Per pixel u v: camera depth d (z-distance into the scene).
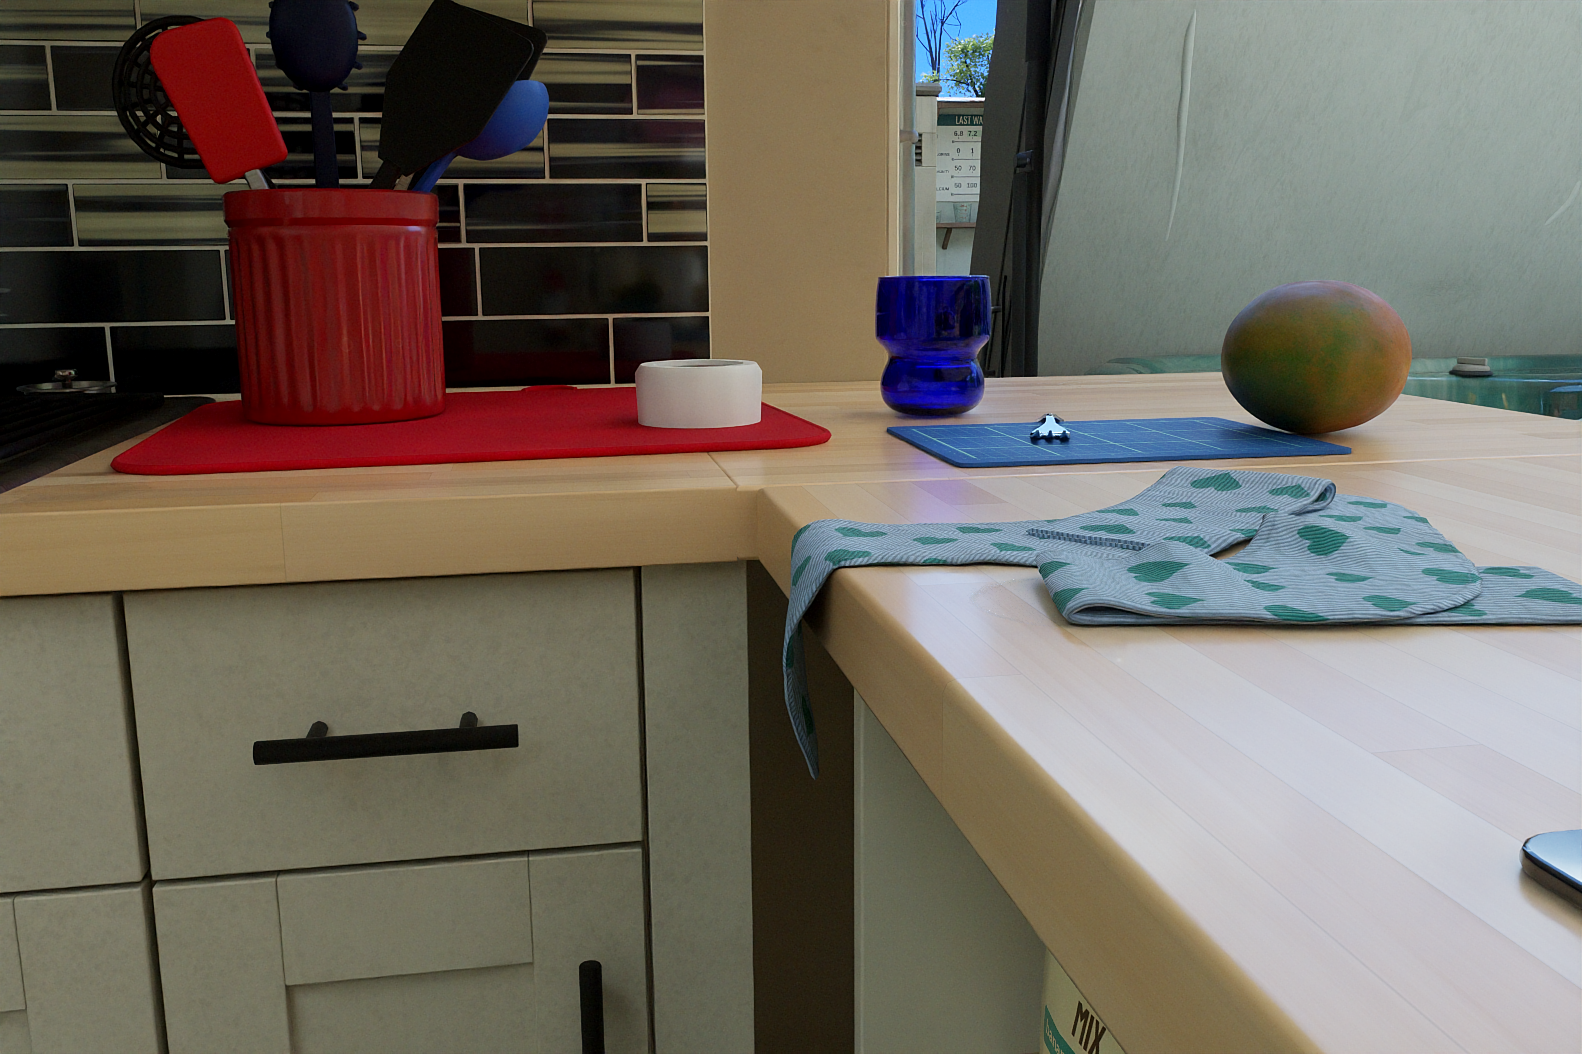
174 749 0.705
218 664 0.702
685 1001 0.782
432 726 0.726
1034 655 0.403
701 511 0.712
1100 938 0.277
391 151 0.944
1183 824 0.282
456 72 0.938
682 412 0.916
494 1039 0.773
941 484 0.712
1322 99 2.290
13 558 0.658
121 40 1.155
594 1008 0.731
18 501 0.690
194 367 1.212
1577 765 0.312
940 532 0.567
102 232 1.179
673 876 0.767
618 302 1.265
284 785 0.719
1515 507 0.630
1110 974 0.272
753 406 0.937
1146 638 0.420
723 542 0.717
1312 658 0.397
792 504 0.658
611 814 0.752
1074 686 0.374
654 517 0.708
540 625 0.727
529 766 0.739
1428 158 2.386
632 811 0.754
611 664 0.737
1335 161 2.362
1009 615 0.449
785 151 1.275
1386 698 0.361
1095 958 0.280
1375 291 2.534
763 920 1.412
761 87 1.261
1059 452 0.803
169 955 0.724
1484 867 0.261
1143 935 0.256
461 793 0.736
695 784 0.760
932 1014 0.753
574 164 1.236
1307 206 2.405
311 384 0.945
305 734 0.716
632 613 0.734
